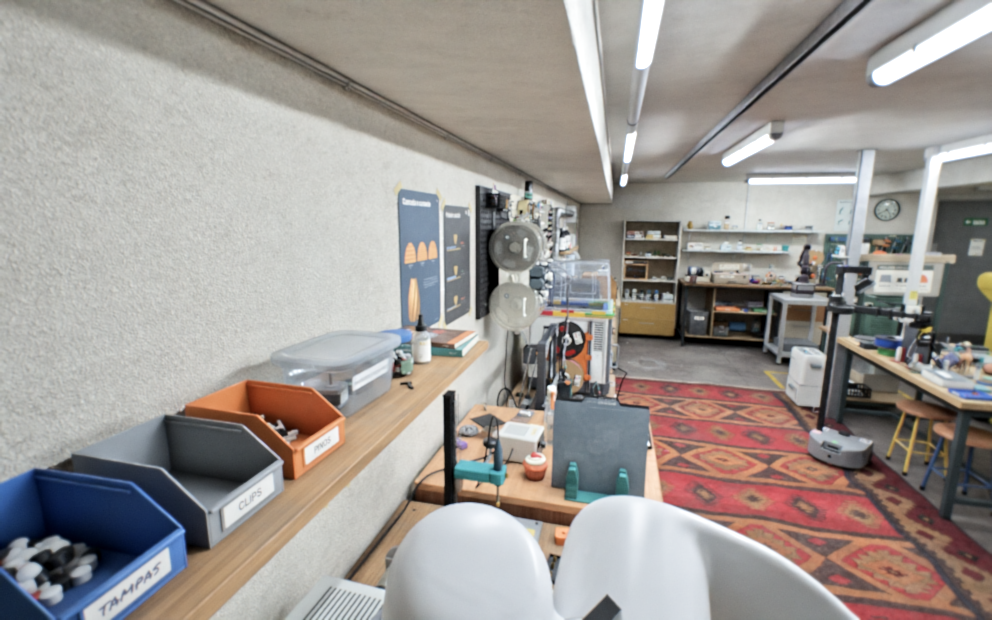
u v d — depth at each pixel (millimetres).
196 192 642
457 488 1158
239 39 700
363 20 690
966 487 2952
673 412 4210
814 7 1291
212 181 666
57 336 489
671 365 5626
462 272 1775
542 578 203
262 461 525
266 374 791
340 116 961
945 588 2194
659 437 3719
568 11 665
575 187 3937
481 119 1348
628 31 1462
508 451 1465
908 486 3049
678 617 197
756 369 5495
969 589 2187
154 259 588
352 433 670
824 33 1364
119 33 534
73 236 499
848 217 6310
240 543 440
